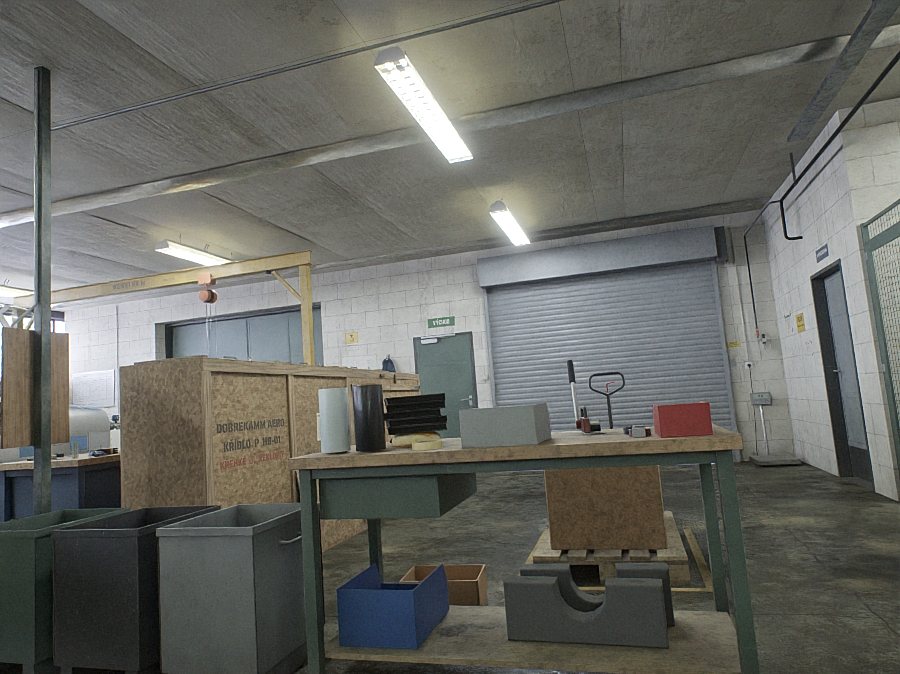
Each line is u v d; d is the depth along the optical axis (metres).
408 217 7.052
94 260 7.878
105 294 7.608
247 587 2.204
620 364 8.141
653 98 4.600
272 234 7.294
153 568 2.423
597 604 2.217
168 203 6.034
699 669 1.813
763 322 7.722
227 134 4.675
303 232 7.346
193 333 10.651
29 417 3.350
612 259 8.040
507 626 2.137
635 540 3.319
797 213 6.398
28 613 2.483
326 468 2.170
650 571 2.181
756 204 7.609
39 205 3.495
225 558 2.240
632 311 8.174
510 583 2.146
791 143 5.665
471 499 6.286
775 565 3.314
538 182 6.210
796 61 4.210
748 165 6.195
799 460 6.903
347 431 2.253
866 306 4.875
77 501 3.678
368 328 9.300
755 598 2.838
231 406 3.835
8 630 2.505
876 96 4.844
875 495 4.966
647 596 1.997
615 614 2.024
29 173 5.106
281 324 10.157
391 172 5.673
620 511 3.354
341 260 8.884
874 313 4.811
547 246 8.609
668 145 5.493
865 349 4.989
